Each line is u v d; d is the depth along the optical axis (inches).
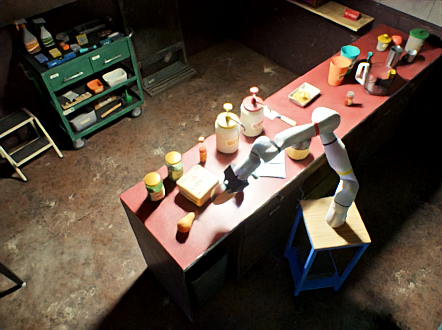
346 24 114.58
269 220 82.71
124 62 143.60
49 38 111.03
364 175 120.30
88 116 124.52
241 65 162.45
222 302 93.45
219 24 168.69
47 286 96.80
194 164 77.00
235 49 171.05
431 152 126.66
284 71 159.08
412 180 118.68
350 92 86.34
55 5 112.92
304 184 100.03
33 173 122.63
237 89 151.17
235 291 95.29
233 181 60.08
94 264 100.76
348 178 66.94
